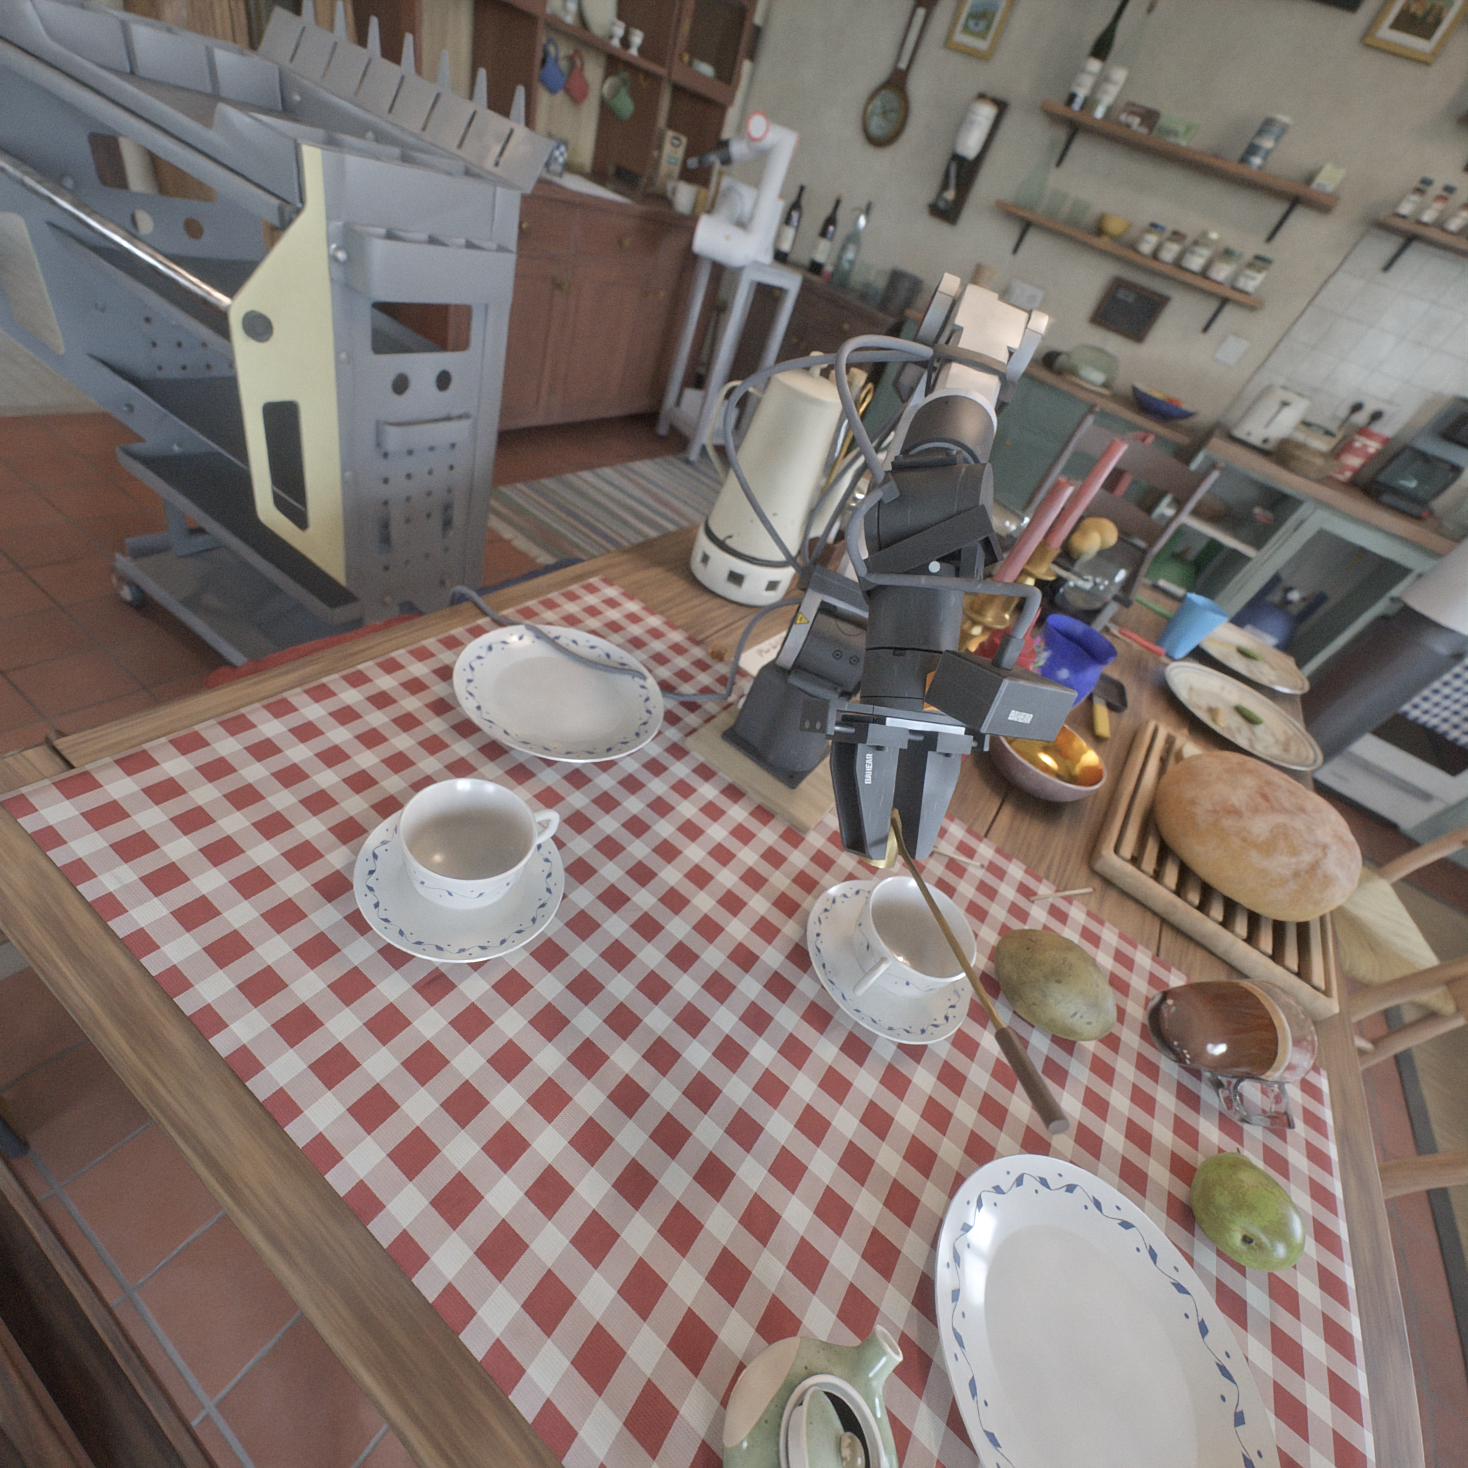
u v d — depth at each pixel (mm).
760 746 675
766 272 2794
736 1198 402
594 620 781
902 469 435
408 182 910
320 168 820
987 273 2930
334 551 1136
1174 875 714
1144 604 1280
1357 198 2460
